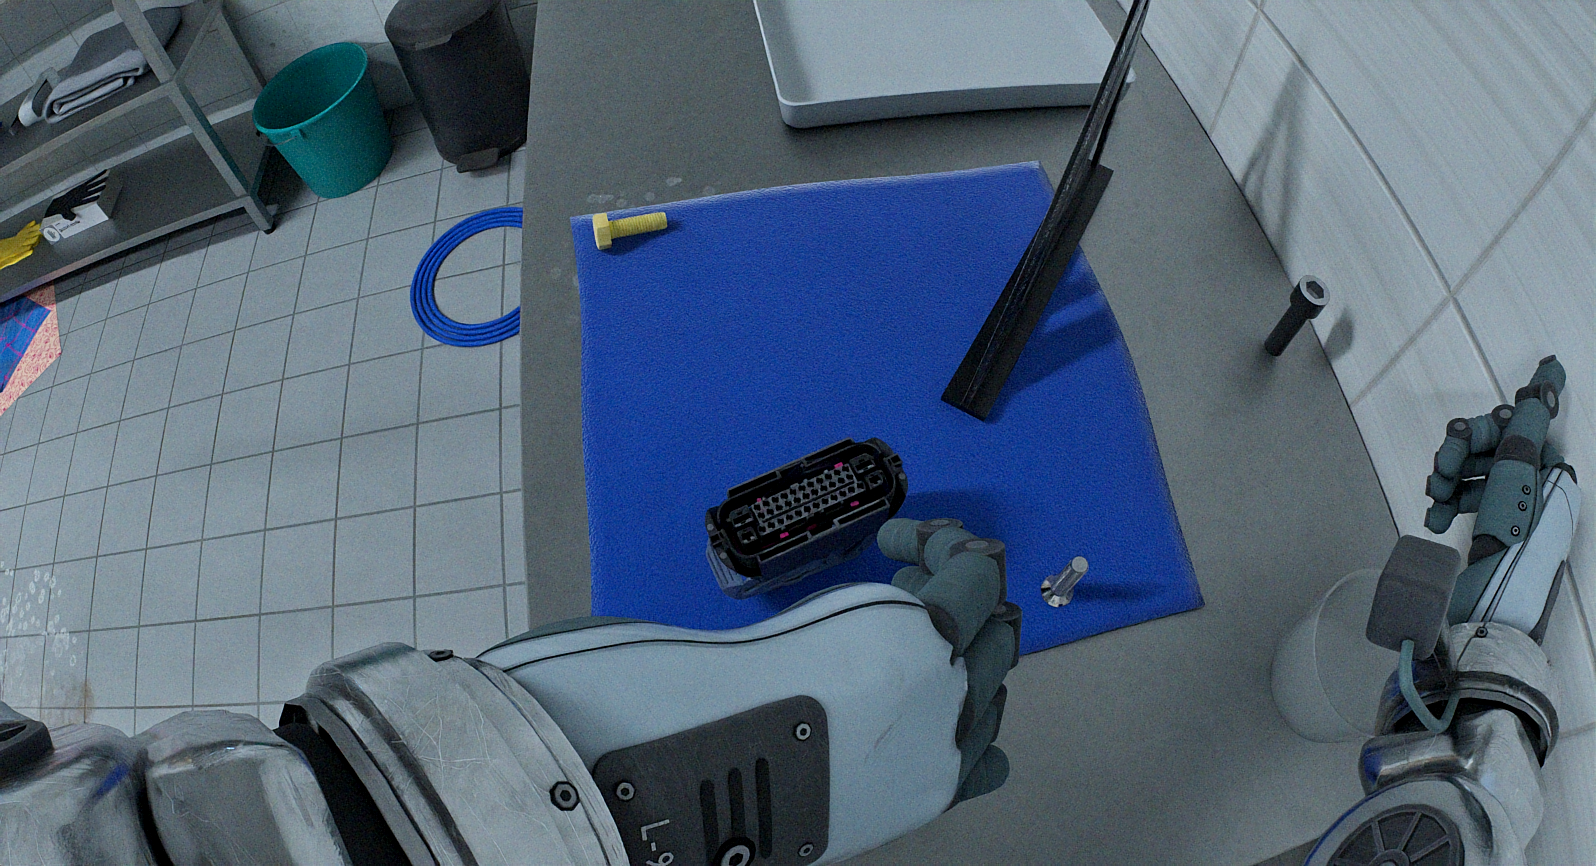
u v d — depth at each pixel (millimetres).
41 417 1492
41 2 1176
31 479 1417
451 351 1499
